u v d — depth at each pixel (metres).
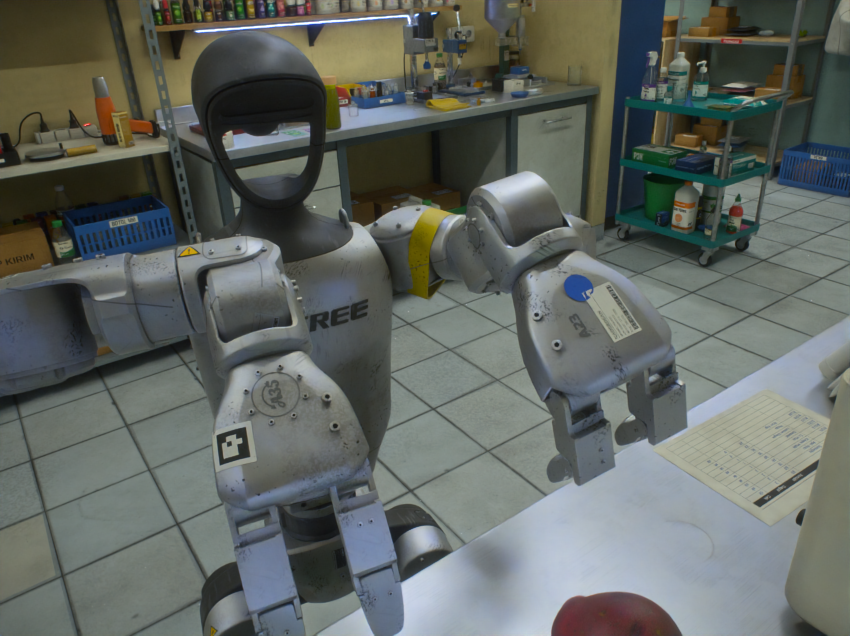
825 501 0.454
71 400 2.498
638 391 0.403
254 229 0.638
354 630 0.522
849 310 2.885
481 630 0.517
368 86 3.346
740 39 4.580
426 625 0.523
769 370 0.833
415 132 2.847
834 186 4.395
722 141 4.981
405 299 3.176
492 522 1.846
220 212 2.598
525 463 2.064
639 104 3.363
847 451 0.430
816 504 0.463
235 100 0.544
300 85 0.553
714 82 5.265
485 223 0.413
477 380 2.505
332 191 2.703
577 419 0.393
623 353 0.376
